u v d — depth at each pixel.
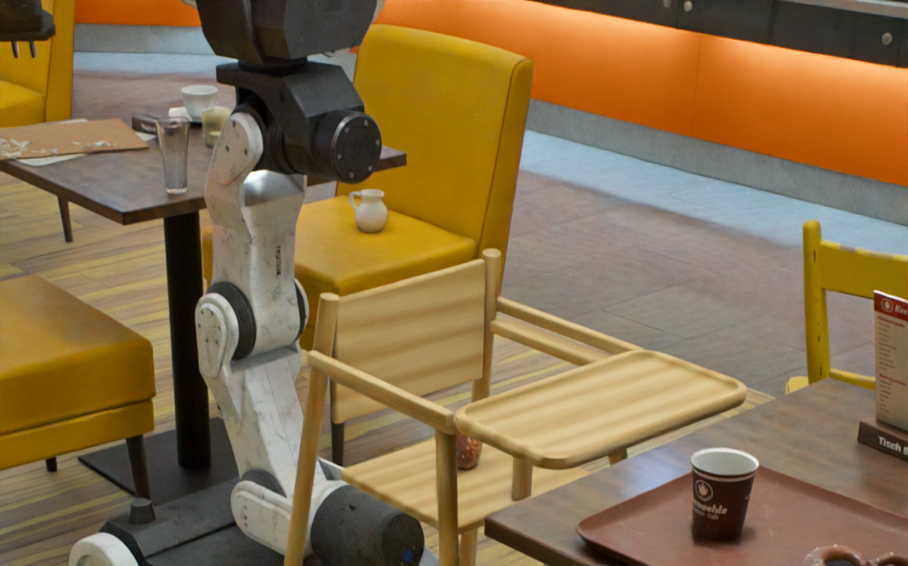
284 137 2.940
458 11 7.061
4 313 3.717
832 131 5.864
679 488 2.244
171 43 8.230
